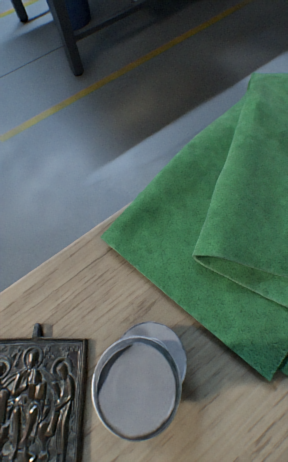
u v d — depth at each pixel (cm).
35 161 132.4
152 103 144.5
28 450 11.5
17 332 13.7
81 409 11.9
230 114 18.7
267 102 17.2
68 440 11.6
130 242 14.8
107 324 13.7
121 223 15.0
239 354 12.4
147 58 160.0
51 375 12.6
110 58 162.0
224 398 12.1
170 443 11.5
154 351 5.0
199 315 13.2
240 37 163.5
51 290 14.5
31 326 13.8
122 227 15.0
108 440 11.7
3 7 191.9
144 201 15.3
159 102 144.5
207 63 155.4
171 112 141.0
